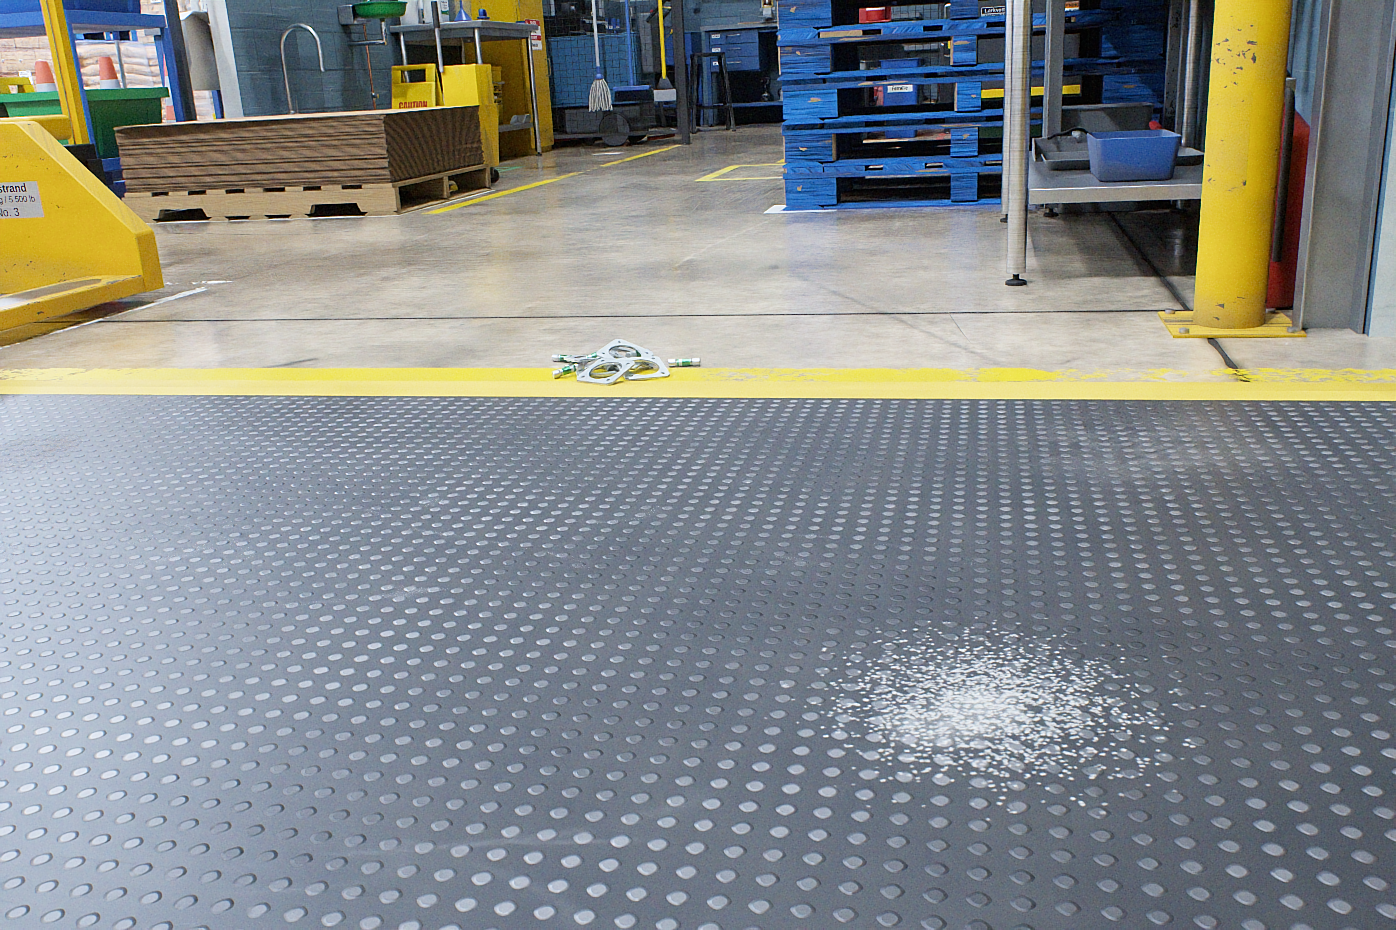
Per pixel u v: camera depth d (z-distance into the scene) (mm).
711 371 1984
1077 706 891
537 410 1785
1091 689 913
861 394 1773
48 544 1343
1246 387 1710
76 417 1893
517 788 826
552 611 1101
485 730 903
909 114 4047
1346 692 890
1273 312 2162
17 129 2899
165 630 1106
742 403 1762
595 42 8632
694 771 834
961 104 3992
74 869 765
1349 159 1966
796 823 770
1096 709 885
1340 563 1110
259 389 2009
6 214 2976
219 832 795
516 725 907
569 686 962
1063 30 3519
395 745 889
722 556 1205
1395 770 792
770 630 1039
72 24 4927
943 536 1225
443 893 722
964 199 4081
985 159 4041
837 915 685
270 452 1647
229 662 1035
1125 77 3863
